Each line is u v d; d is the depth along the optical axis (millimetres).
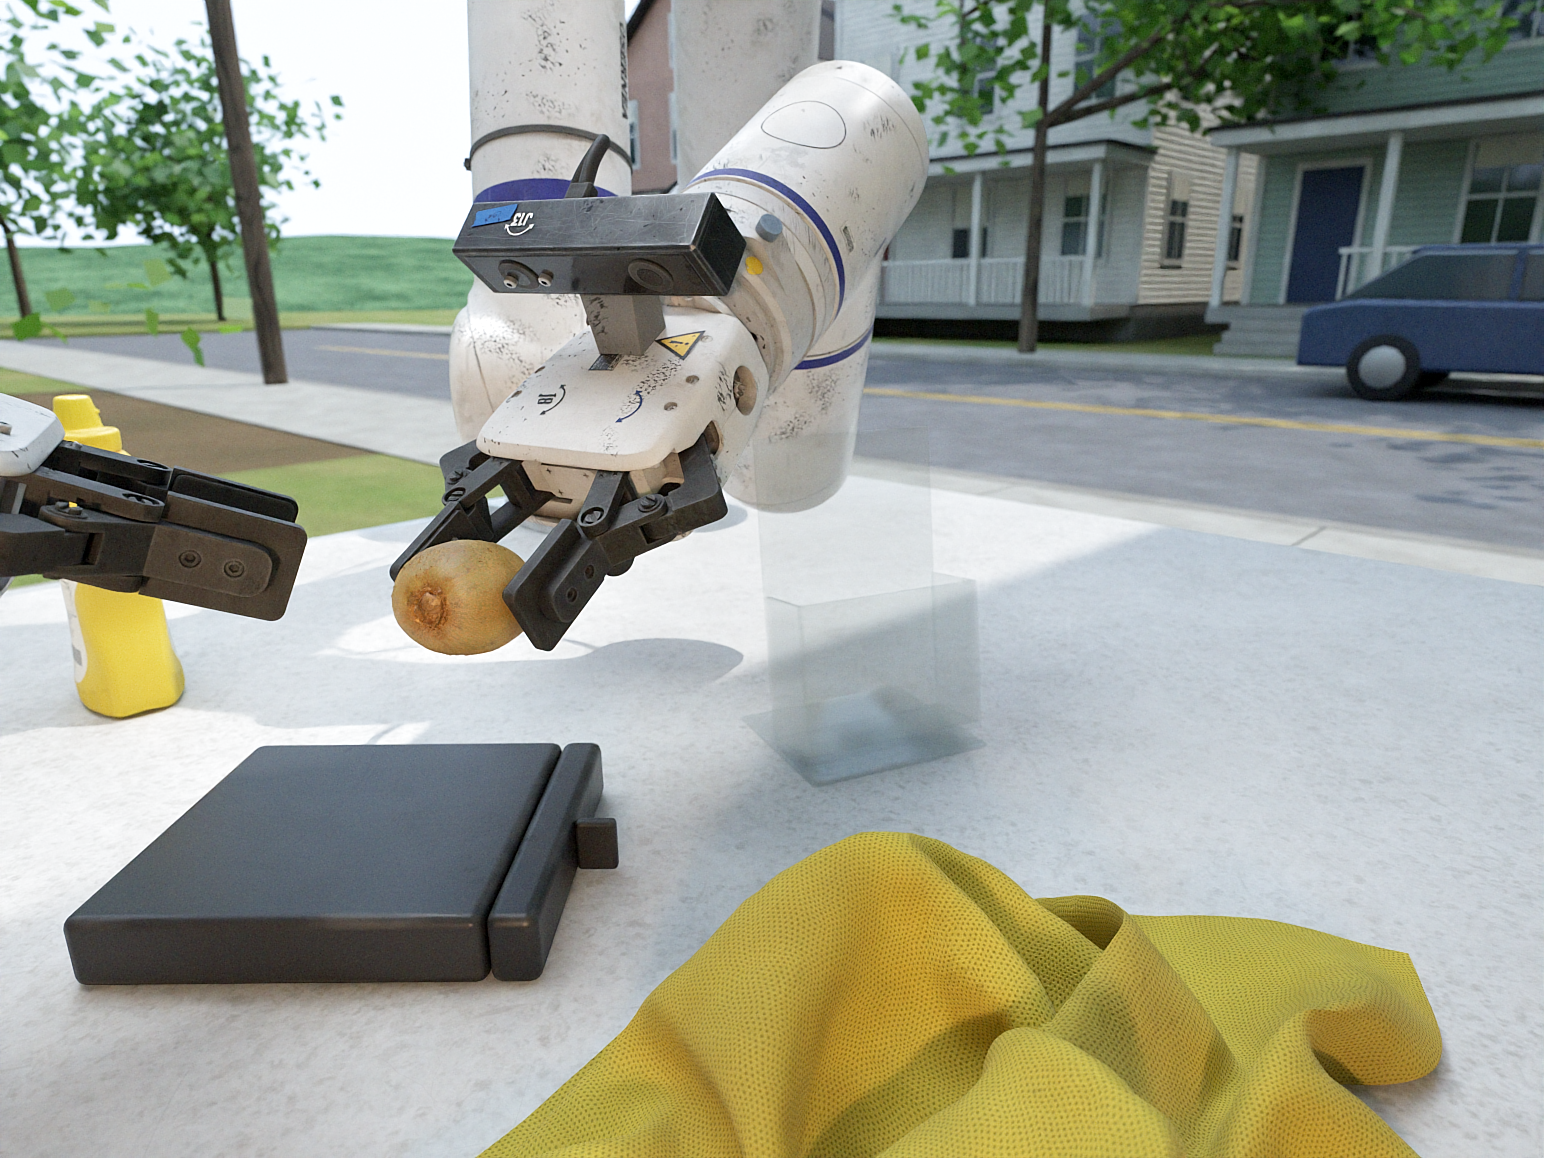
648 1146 283
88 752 562
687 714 605
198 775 534
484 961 368
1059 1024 288
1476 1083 321
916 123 537
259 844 410
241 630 762
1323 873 437
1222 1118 291
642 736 576
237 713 612
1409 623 756
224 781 463
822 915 306
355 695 638
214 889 379
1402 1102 314
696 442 398
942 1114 273
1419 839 463
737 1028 279
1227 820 480
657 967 380
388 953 365
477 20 590
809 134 488
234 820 429
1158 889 426
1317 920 404
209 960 365
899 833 340
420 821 427
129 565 284
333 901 371
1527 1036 341
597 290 405
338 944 364
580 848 434
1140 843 461
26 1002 364
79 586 580
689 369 407
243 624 776
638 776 529
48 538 254
